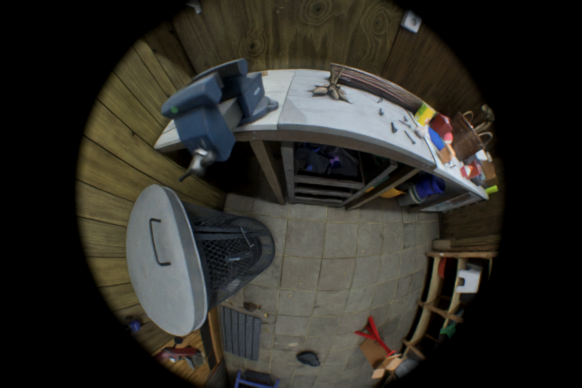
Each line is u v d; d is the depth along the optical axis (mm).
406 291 688
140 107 156
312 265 960
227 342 533
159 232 163
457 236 495
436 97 225
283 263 978
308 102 290
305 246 1025
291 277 928
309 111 272
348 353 434
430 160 223
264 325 711
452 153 150
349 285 856
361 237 1017
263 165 480
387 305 675
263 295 859
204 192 828
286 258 993
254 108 250
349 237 1028
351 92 329
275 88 342
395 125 268
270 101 267
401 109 321
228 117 190
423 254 823
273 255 959
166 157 418
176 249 156
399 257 883
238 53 323
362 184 586
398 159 293
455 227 568
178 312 96
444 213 835
